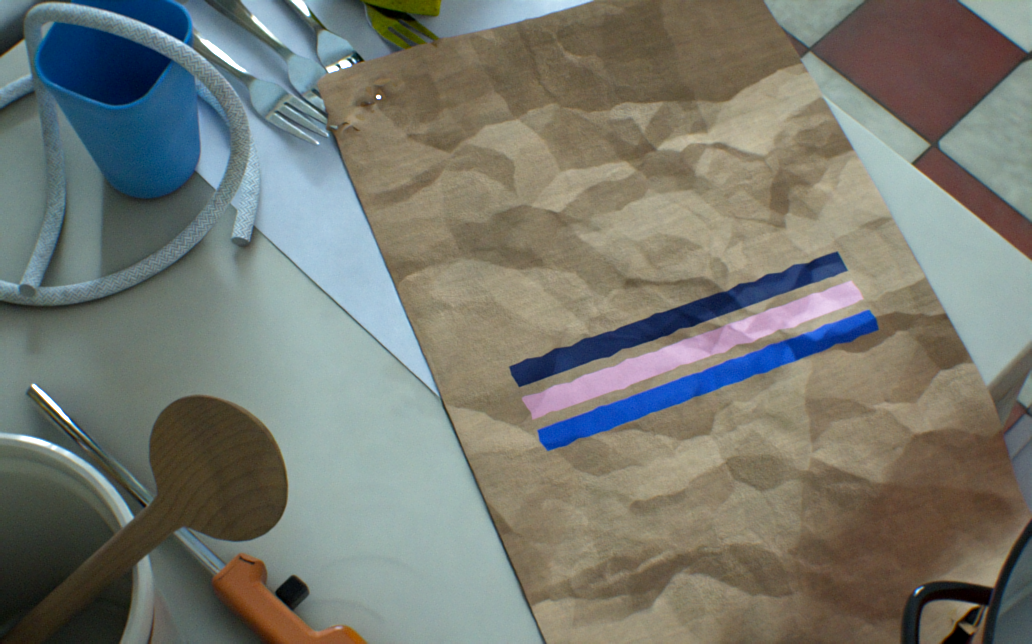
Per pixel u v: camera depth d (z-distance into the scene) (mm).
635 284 904
